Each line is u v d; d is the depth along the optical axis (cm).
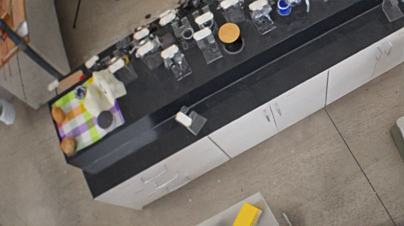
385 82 333.6
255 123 266.2
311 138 319.9
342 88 303.6
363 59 271.4
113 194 237.0
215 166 303.4
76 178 306.5
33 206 295.9
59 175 306.5
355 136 320.6
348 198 306.5
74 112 220.9
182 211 301.8
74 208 298.6
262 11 224.2
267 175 311.2
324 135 320.7
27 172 305.2
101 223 296.2
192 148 243.2
